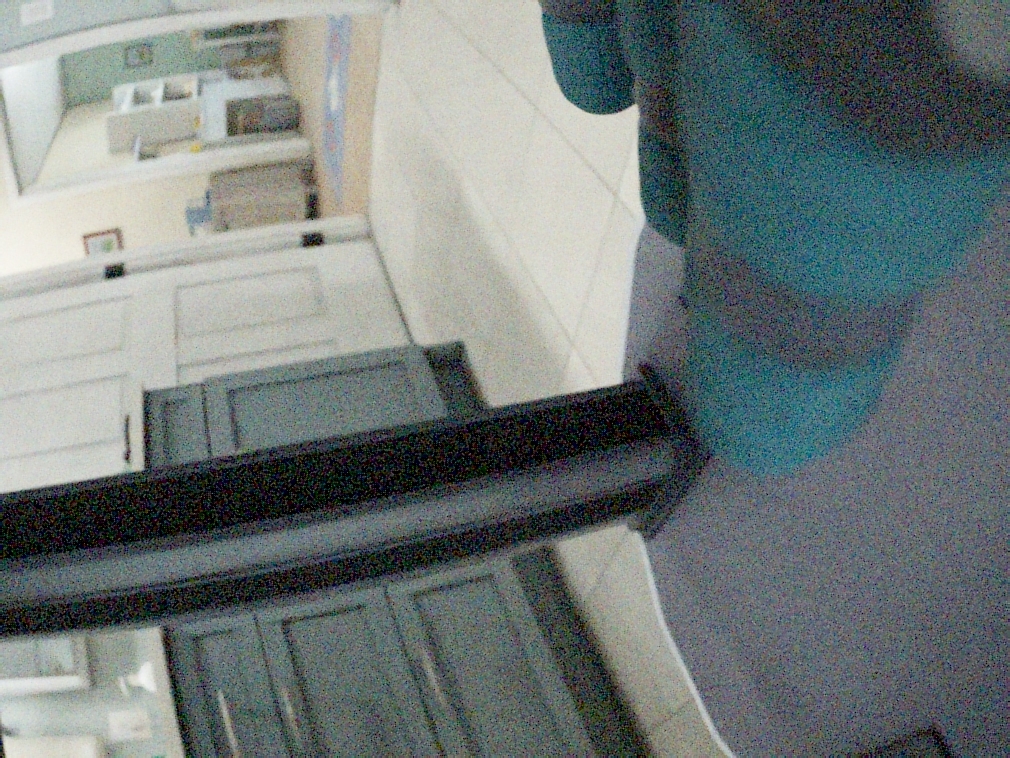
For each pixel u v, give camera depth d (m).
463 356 1.814
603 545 1.225
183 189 3.921
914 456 0.306
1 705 1.276
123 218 3.863
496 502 0.441
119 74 5.843
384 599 1.250
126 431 1.760
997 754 0.239
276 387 1.579
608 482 0.474
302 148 4.071
